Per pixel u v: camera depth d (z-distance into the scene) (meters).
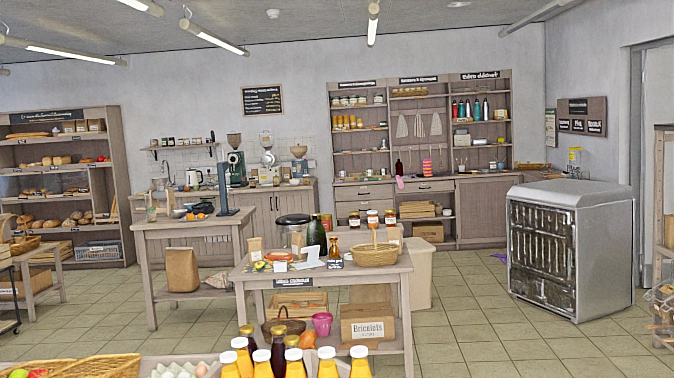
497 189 5.952
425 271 4.355
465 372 3.327
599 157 4.845
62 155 6.357
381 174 6.254
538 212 4.124
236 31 5.275
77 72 6.418
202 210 4.420
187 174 6.280
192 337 4.162
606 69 4.600
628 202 3.963
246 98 6.343
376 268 3.088
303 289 5.119
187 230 4.221
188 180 6.276
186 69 6.345
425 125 6.259
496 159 6.207
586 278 3.870
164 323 4.494
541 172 5.619
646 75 4.276
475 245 6.106
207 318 4.540
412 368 3.174
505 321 4.053
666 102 4.293
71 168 6.201
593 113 4.818
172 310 4.793
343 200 6.053
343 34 5.990
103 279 5.928
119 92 6.426
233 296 4.290
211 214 4.450
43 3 3.580
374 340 3.311
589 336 3.704
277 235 5.948
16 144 6.194
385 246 3.286
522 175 5.891
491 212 5.992
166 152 6.500
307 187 5.822
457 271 5.340
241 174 6.219
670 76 4.263
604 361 3.344
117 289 5.527
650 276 4.500
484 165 6.289
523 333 3.824
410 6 4.598
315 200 6.024
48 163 6.285
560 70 5.666
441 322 4.117
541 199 4.072
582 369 3.265
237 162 6.136
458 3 4.718
